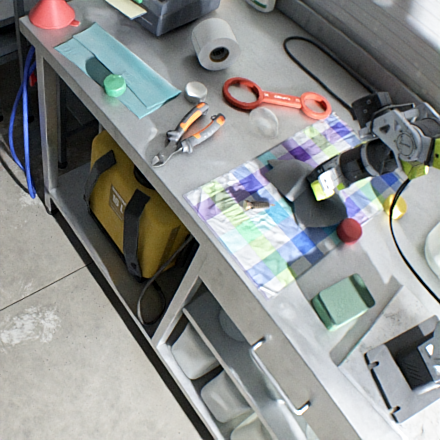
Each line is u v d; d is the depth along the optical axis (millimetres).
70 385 1505
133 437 1401
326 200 825
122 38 1107
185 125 917
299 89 1005
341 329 696
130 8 1085
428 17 823
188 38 1105
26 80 1415
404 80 951
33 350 1575
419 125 545
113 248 1593
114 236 1512
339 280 745
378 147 621
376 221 806
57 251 1783
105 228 1557
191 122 932
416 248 769
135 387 1492
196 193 853
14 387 1505
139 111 969
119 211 1385
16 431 1424
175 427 1412
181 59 1061
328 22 1060
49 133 1481
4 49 1854
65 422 1437
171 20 1080
